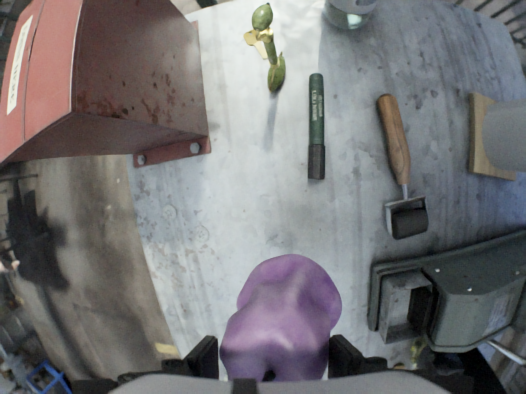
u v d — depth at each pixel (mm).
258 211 312
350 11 202
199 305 356
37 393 1409
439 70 236
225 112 295
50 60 88
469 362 228
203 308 356
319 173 272
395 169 256
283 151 293
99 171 1226
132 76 143
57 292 1559
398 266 277
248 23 266
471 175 255
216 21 271
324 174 279
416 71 244
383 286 268
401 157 245
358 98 266
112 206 1251
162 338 1392
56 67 88
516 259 189
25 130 99
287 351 106
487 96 224
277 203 306
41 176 1340
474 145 235
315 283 175
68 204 1322
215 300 349
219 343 367
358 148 278
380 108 249
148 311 1360
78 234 1351
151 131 196
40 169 1331
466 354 248
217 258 334
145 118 162
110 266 1343
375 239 295
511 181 238
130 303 1376
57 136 120
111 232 1288
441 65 233
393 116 240
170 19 194
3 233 1664
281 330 113
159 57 180
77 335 1639
